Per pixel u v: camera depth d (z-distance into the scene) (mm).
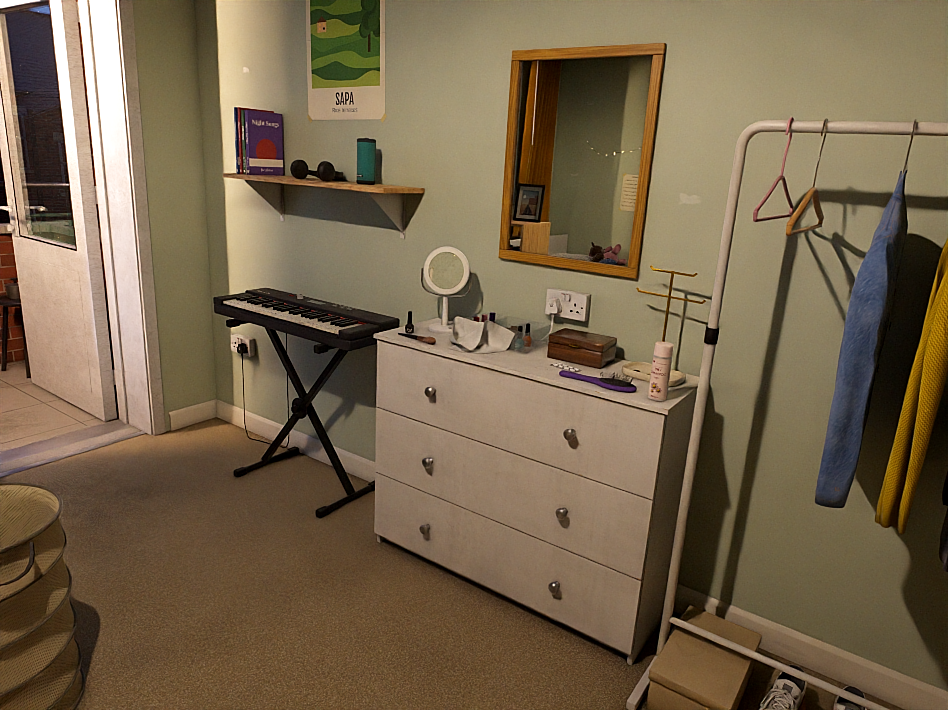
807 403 1801
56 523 1553
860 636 1838
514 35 2089
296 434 3109
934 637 1732
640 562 1793
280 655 1856
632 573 1814
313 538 2428
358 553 2353
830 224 1687
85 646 1846
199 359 3333
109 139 2905
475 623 2031
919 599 1735
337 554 2340
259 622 1980
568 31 1986
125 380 3245
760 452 1899
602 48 1916
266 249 2993
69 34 2842
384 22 2369
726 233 1562
